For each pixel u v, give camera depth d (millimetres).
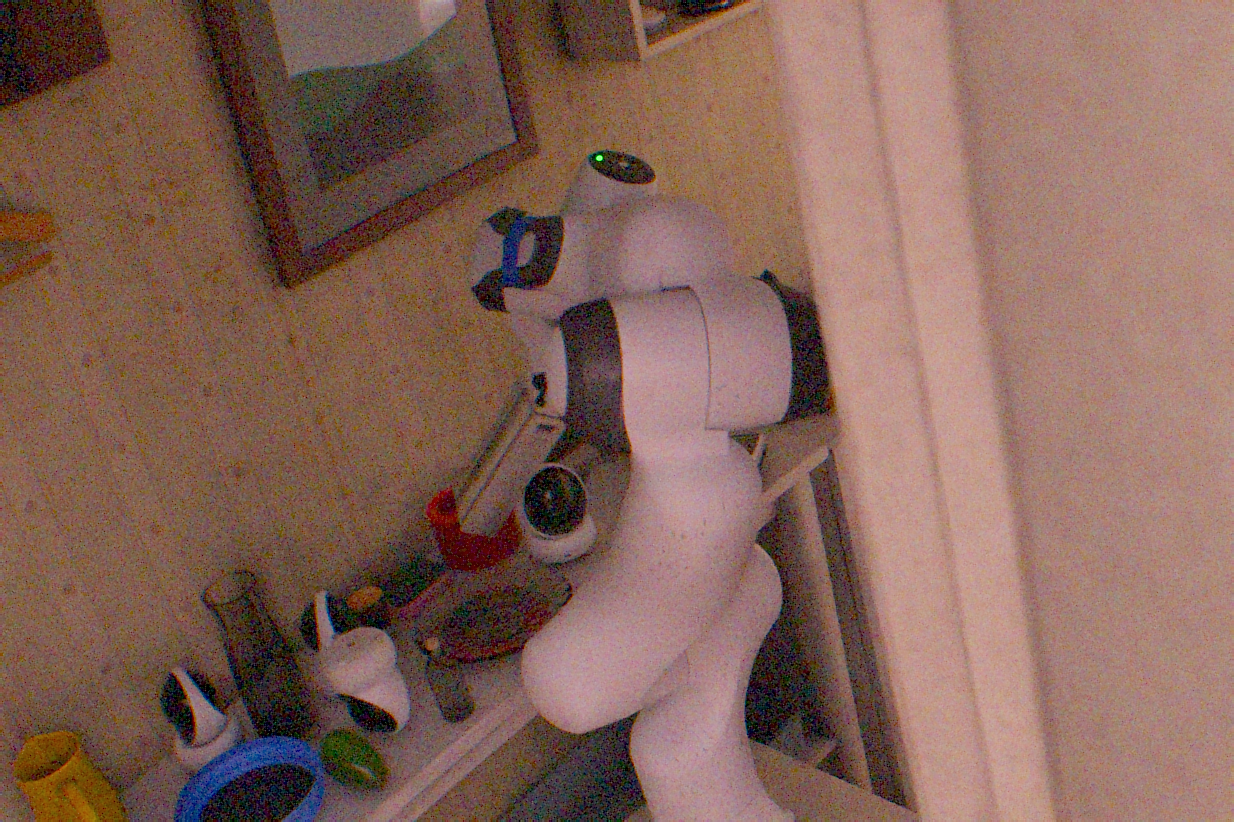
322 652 1739
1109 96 423
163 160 1563
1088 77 429
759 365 1181
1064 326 504
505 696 1777
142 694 1705
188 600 1739
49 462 1531
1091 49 422
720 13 2092
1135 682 560
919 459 661
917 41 531
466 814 2228
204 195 1624
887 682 2462
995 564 657
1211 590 480
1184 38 379
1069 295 493
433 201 1894
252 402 1759
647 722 1499
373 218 1821
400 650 1869
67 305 1505
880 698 2469
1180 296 431
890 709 2486
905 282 610
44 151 1431
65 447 1545
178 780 1695
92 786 1536
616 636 1334
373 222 1821
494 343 2077
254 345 1741
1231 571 464
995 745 722
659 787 1493
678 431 1183
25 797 1581
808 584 2258
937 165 557
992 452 623
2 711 1537
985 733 721
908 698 752
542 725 2329
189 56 1552
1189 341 436
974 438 623
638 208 1217
